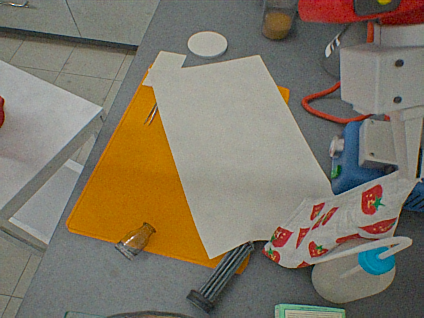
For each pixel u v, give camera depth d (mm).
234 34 835
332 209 486
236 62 789
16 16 1884
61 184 1340
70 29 1901
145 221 598
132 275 556
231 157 664
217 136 686
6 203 765
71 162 1514
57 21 1865
